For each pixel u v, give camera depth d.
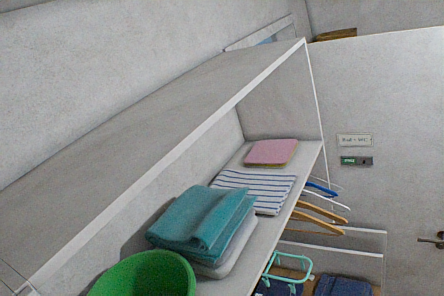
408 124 1.088
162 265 0.761
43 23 0.635
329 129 1.276
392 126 1.126
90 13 0.741
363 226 1.462
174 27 1.022
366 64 1.053
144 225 0.915
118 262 0.757
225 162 1.303
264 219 0.918
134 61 0.877
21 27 0.592
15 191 0.531
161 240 0.786
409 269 1.456
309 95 1.157
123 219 0.847
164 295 0.754
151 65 0.936
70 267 0.699
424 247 1.338
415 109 1.044
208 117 0.564
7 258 0.330
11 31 0.575
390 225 1.375
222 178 1.164
